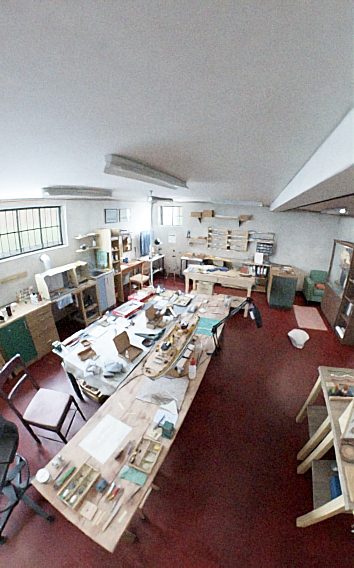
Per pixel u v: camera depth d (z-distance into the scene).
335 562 0.405
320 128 0.501
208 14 0.162
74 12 0.133
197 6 0.148
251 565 0.497
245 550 0.586
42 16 0.124
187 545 0.639
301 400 1.906
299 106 0.406
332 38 0.156
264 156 0.957
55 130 0.557
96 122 0.564
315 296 4.347
